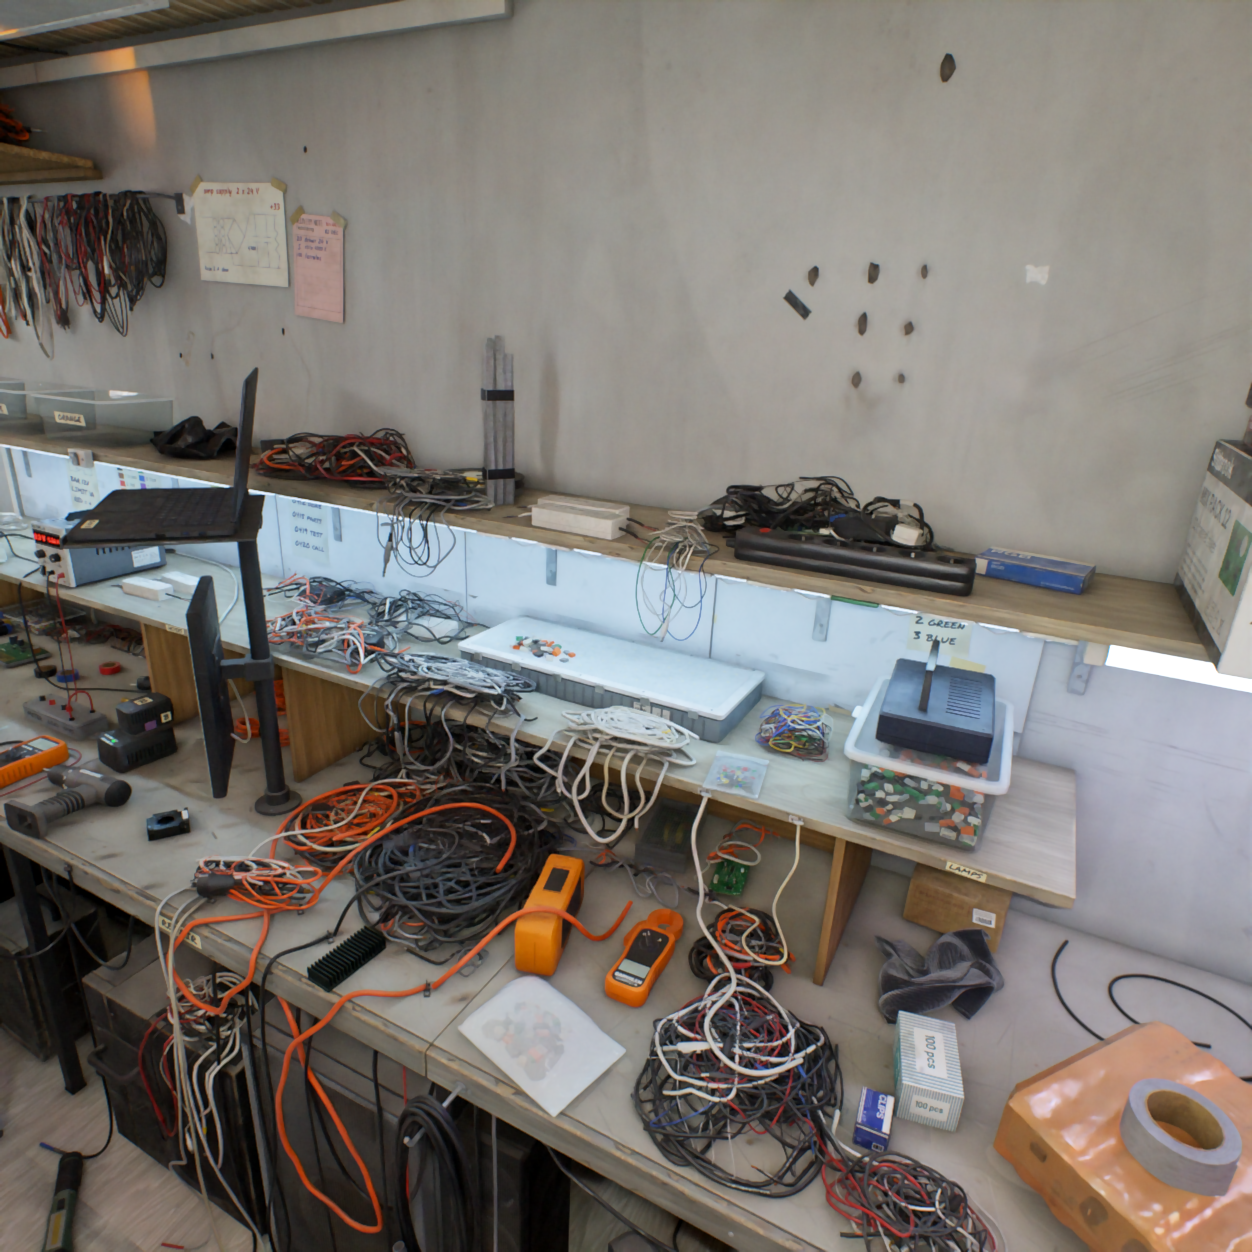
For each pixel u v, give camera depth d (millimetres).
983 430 1274
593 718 1357
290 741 1735
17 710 2021
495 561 1792
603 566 1665
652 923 1358
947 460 1311
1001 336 1226
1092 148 1111
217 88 1781
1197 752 1265
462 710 1461
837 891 1214
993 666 1363
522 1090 1083
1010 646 1341
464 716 1451
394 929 1324
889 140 1220
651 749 1311
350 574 2016
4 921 1972
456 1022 1183
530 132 1477
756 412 1433
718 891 1473
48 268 2209
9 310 2240
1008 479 1277
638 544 1294
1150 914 1368
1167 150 1076
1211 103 1042
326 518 1998
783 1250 918
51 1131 1837
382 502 1505
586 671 1503
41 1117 1867
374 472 1633
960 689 1220
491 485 1505
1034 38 1106
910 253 1250
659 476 1556
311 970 1234
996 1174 1002
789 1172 992
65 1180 1693
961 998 1246
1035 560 1198
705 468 1508
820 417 1384
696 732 1396
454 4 1447
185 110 1841
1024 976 1318
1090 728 1327
